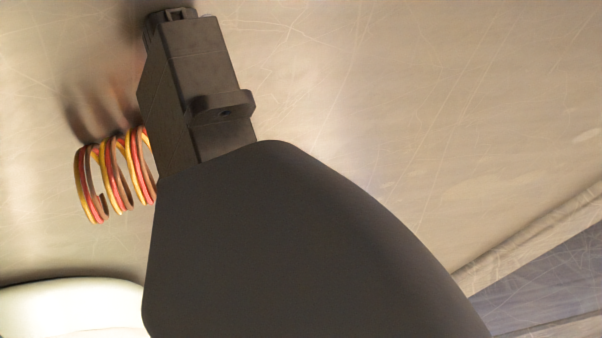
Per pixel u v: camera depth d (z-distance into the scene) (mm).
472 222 316
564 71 217
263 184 95
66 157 177
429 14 170
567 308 639
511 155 262
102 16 138
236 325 77
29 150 169
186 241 91
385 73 187
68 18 136
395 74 189
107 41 145
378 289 74
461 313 70
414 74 192
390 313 71
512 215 324
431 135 228
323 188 90
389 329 70
